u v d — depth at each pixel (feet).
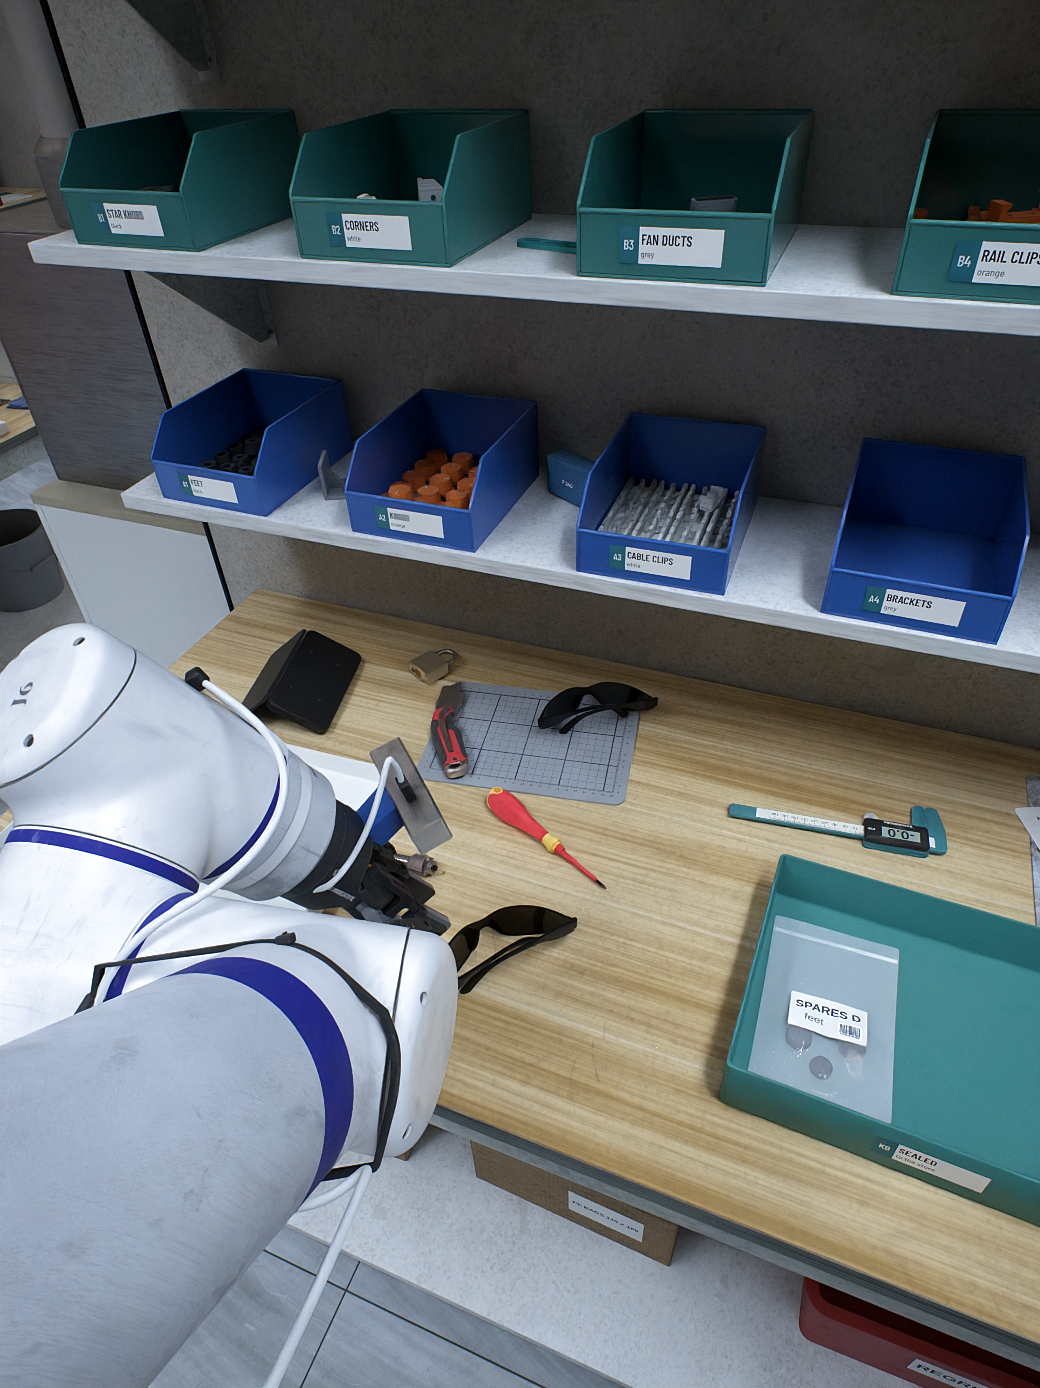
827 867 2.559
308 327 3.260
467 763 3.149
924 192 2.230
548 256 2.276
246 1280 4.456
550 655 3.732
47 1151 0.629
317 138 2.309
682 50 2.309
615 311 2.797
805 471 2.886
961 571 2.556
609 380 2.946
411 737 3.360
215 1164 0.761
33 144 12.923
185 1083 0.788
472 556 2.757
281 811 1.356
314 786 1.796
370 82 2.649
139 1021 0.842
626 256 2.041
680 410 2.918
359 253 2.289
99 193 2.473
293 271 2.376
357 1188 1.081
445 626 3.954
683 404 2.901
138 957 1.272
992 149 2.125
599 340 2.875
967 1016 2.376
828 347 2.624
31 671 1.459
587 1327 3.489
